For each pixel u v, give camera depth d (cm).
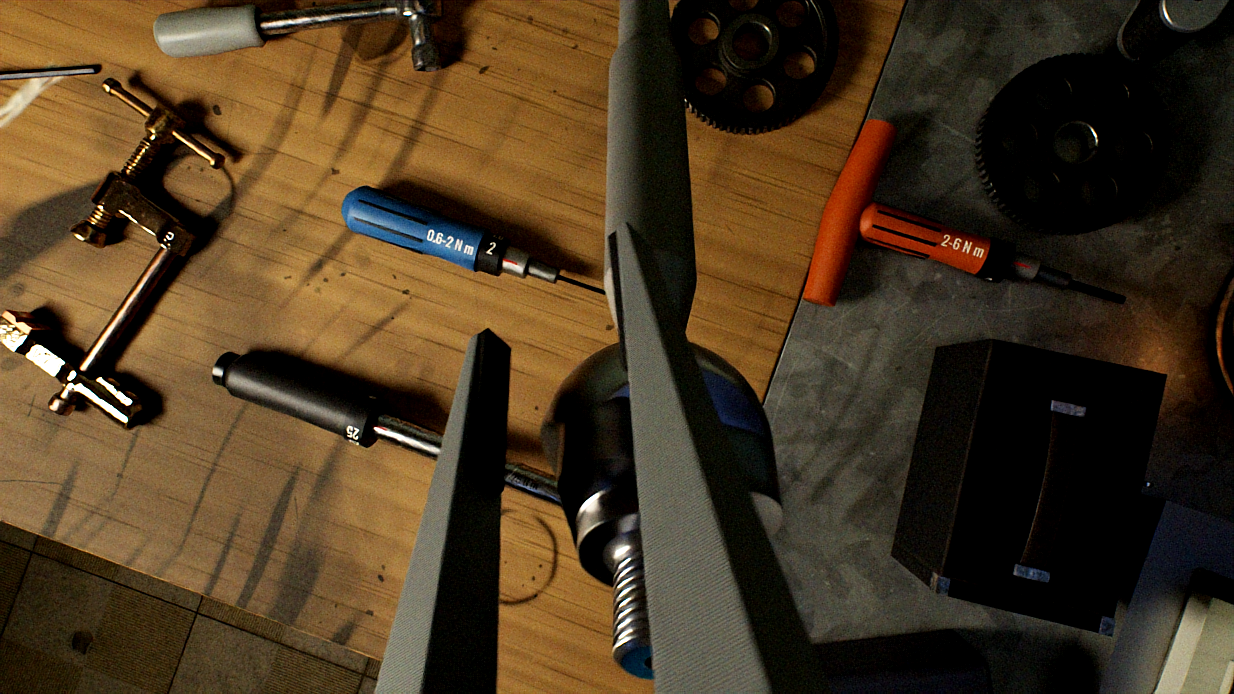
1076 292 63.1
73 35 69.4
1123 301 61.3
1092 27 63.4
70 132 69.3
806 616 64.1
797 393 64.5
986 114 62.6
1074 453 51.3
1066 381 52.0
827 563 64.1
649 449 9.3
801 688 7.0
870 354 64.1
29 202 69.4
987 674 55.5
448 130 67.0
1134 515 51.6
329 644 158.9
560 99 66.3
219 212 68.2
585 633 65.4
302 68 67.9
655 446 9.3
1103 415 51.8
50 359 67.1
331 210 67.6
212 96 68.5
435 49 65.3
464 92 66.9
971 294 63.7
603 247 65.9
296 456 67.4
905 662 57.1
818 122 64.8
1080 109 61.6
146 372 68.4
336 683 158.7
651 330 10.8
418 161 67.1
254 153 68.1
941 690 55.7
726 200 65.2
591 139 66.1
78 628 162.6
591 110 66.1
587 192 66.0
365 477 66.9
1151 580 58.0
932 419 60.6
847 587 64.0
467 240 63.6
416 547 11.3
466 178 66.8
